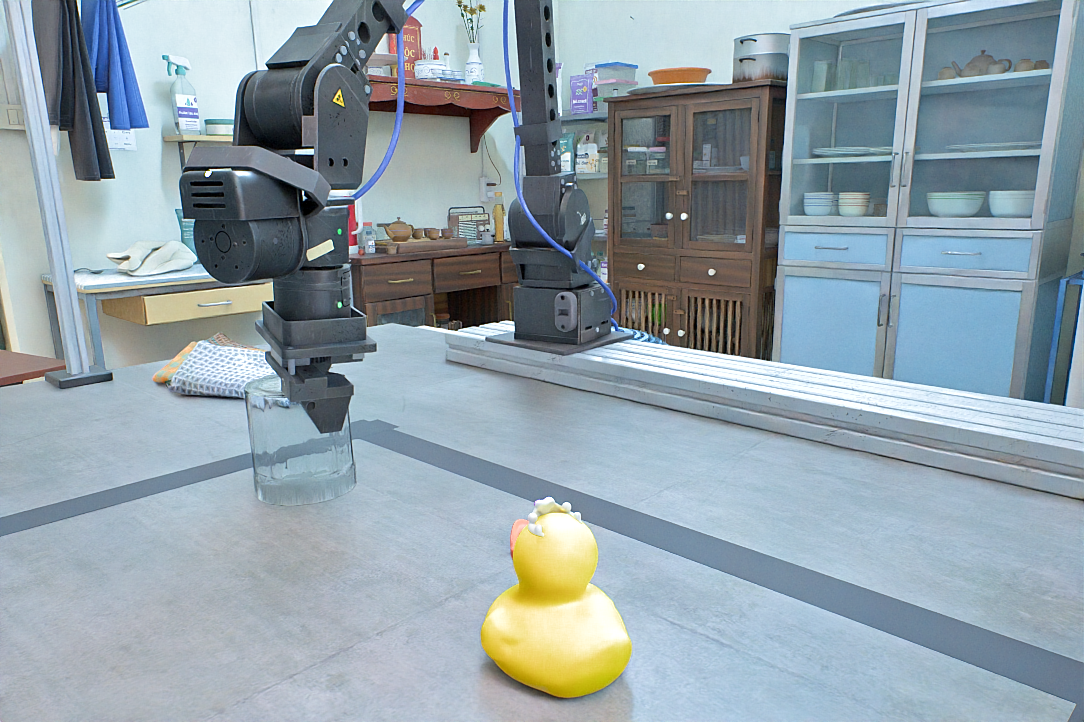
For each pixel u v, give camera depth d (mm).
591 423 805
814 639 425
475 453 722
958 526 559
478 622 445
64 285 985
